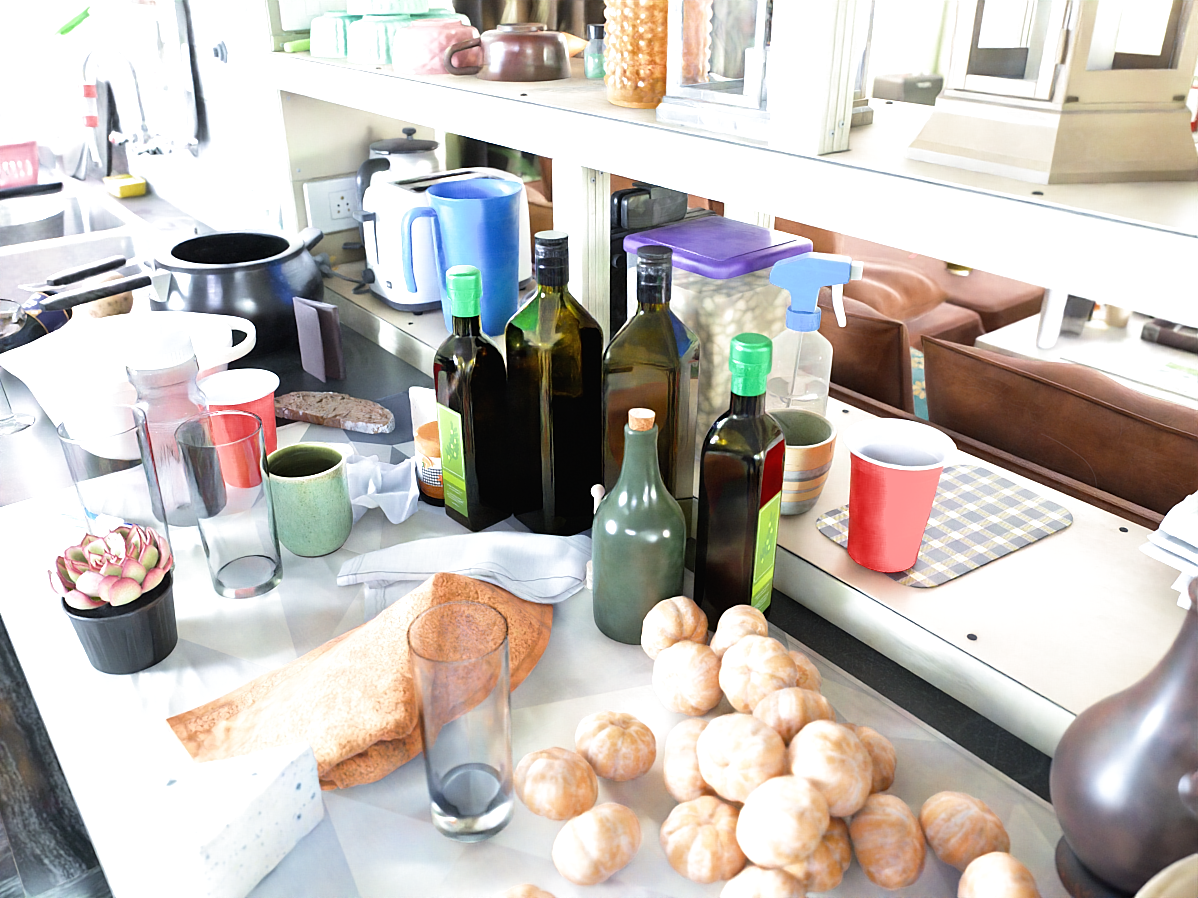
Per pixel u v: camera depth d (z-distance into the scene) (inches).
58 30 93.44
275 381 43.22
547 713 31.07
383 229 56.71
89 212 96.51
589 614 35.64
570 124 38.83
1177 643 21.73
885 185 28.19
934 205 27.13
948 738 29.99
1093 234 23.89
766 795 23.70
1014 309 114.79
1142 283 23.31
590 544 38.98
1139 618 32.14
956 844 24.49
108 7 90.64
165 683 32.34
